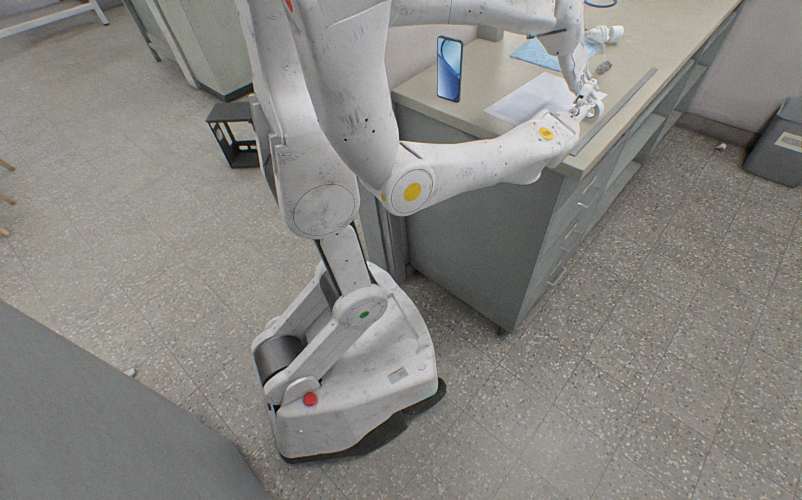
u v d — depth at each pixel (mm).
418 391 1236
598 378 1546
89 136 2866
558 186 971
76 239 2191
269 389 1126
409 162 519
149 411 942
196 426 1197
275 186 744
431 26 1154
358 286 1035
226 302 1867
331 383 1202
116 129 2908
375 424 1271
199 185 2440
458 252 1486
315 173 680
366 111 430
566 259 1720
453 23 748
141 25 3382
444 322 1739
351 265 959
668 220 2057
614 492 1301
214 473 1019
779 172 2152
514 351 1636
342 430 1232
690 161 2348
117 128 2917
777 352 1576
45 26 4362
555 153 670
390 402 1220
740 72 2203
